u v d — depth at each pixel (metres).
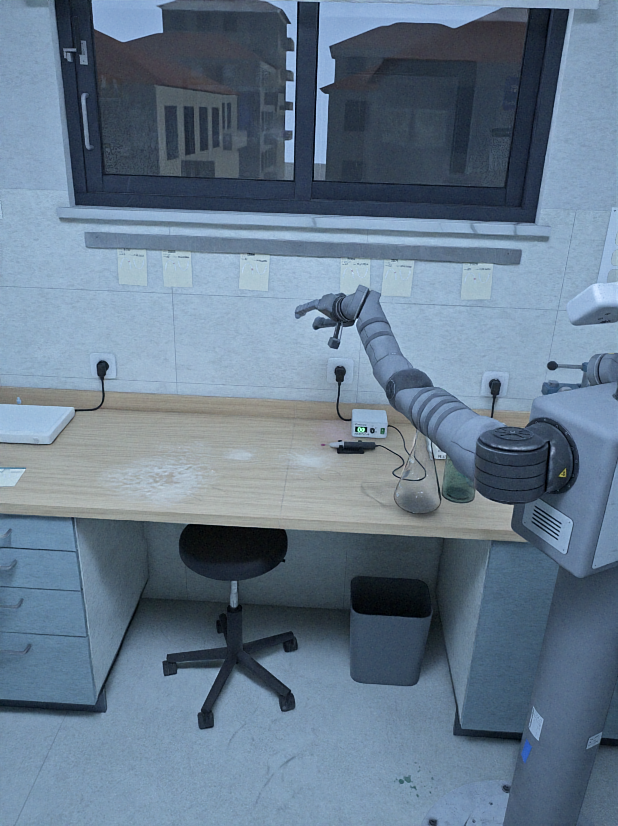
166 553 2.563
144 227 2.083
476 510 1.789
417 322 2.157
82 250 2.121
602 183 1.965
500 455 1.073
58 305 2.196
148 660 2.354
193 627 2.510
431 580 2.549
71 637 1.943
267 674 2.190
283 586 2.596
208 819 1.834
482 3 1.744
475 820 1.705
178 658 2.264
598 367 1.606
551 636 1.350
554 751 1.406
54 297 2.186
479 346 2.178
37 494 1.796
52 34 1.890
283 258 2.098
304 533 2.455
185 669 2.321
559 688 1.352
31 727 2.087
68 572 1.851
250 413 2.292
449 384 2.235
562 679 1.341
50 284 2.170
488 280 2.087
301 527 1.735
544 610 1.819
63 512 1.755
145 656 2.371
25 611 1.913
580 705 1.342
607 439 1.048
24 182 2.048
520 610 1.823
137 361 2.260
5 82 1.940
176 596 2.642
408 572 2.540
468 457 1.146
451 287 2.107
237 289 2.145
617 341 2.148
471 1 1.744
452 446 1.191
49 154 2.012
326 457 2.038
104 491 1.820
